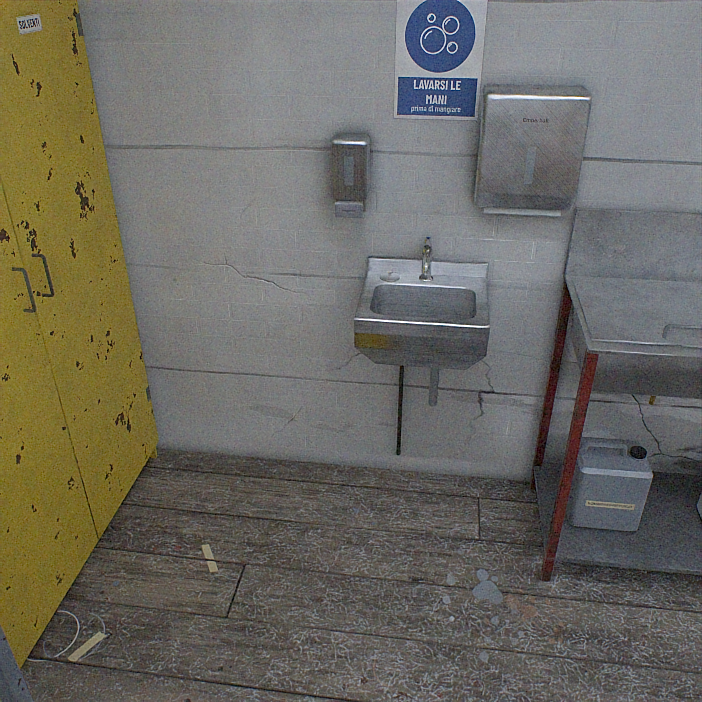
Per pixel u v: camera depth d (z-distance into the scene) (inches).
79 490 85.16
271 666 78.47
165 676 77.74
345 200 83.61
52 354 77.08
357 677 77.25
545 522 91.56
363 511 100.16
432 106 79.36
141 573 90.27
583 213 82.53
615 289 82.47
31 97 69.82
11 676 62.44
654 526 90.78
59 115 75.10
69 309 80.01
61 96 75.21
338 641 81.31
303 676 77.37
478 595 86.94
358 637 81.77
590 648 80.27
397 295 88.02
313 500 102.20
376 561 91.97
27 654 75.92
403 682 76.69
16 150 68.02
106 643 81.10
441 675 77.41
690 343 71.16
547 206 79.53
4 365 68.53
